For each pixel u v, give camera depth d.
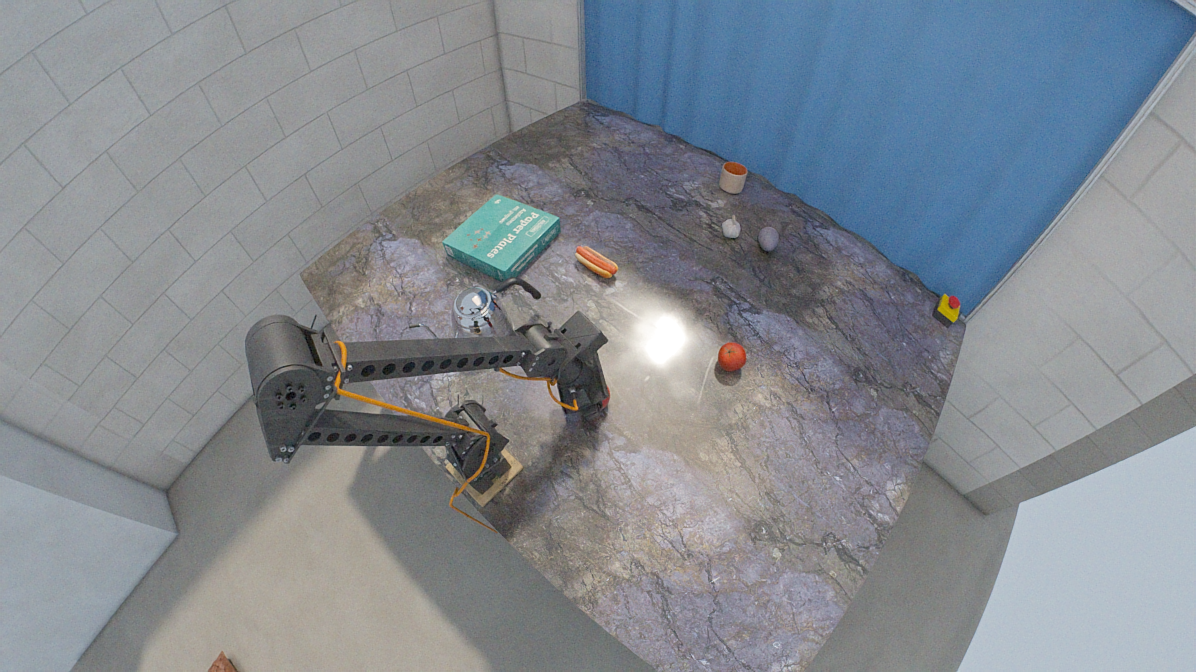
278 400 0.311
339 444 0.453
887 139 0.913
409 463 1.616
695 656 0.656
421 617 1.310
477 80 1.745
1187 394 0.511
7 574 0.492
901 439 0.869
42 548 0.642
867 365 0.969
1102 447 0.832
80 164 0.571
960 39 0.581
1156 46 0.251
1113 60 0.340
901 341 1.009
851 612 1.323
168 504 1.380
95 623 0.910
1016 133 0.629
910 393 0.930
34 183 0.459
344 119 1.366
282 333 0.328
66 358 0.764
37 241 0.536
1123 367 0.676
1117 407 0.737
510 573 1.422
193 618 1.129
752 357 0.974
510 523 0.781
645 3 1.071
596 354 0.822
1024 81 0.530
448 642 1.271
